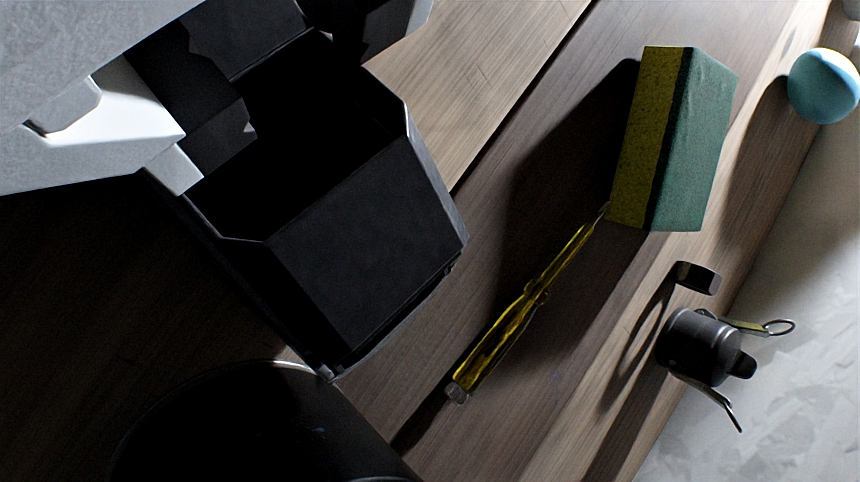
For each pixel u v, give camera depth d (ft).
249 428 0.472
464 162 0.718
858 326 1.305
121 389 0.509
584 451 1.173
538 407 1.000
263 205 0.396
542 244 0.874
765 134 1.369
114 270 0.478
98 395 0.495
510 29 0.707
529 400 0.974
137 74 0.186
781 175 1.533
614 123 0.912
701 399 1.456
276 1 0.375
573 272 0.952
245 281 0.426
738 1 1.096
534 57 0.749
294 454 0.442
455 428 0.859
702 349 1.170
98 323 0.480
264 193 0.405
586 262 0.970
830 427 1.216
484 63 0.694
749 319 1.503
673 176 0.881
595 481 1.258
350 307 0.369
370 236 0.364
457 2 0.642
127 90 0.173
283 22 0.380
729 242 1.388
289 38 0.387
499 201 0.782
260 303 0.435
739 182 1.330
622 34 0.862
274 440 0.458
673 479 1.375
